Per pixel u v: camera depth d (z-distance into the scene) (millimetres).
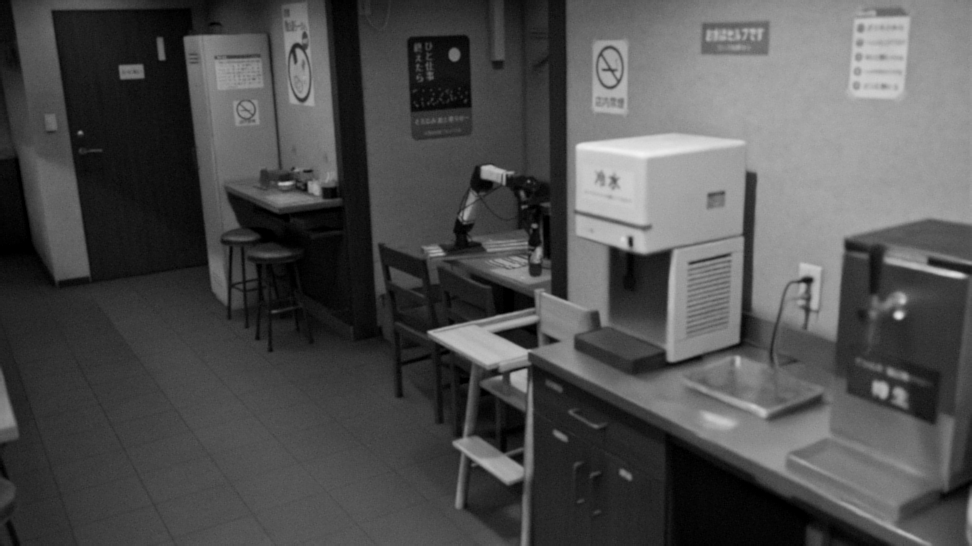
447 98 5289
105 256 6756
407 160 5232
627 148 2338
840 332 1868
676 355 2444
